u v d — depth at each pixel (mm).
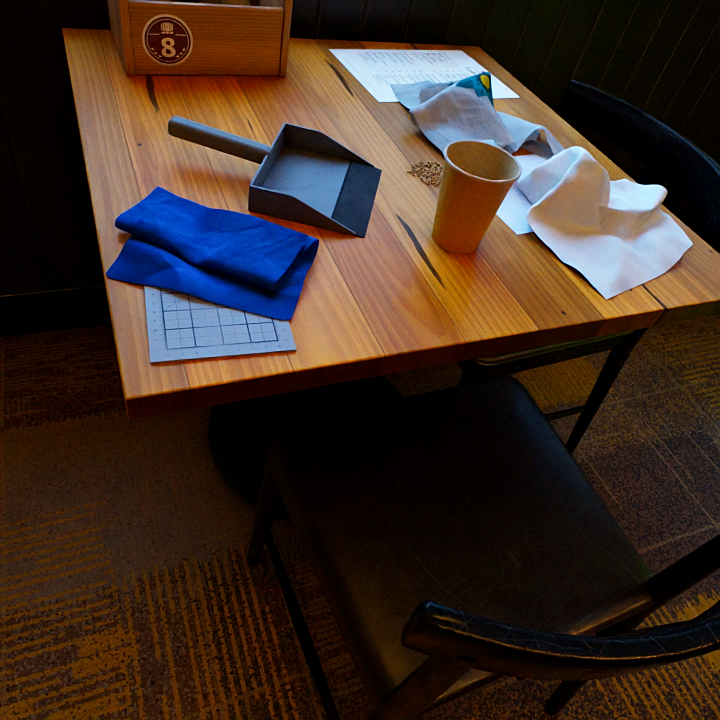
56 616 1048
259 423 1370
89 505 1196
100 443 1294
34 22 1004
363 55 1102
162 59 890
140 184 708
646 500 1446
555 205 785
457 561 748
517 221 799
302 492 781
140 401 505
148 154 755
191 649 1050
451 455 858
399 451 847
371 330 606
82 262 1382
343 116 921
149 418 1359
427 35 1269
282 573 974
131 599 1089
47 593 1071
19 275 1349
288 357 561
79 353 1450
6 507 1164
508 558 763
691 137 1814
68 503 1191
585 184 782
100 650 1024
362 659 670
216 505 1243
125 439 1311
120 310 565
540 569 761
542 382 1661
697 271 793
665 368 1795
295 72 1001
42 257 1338
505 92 1100
